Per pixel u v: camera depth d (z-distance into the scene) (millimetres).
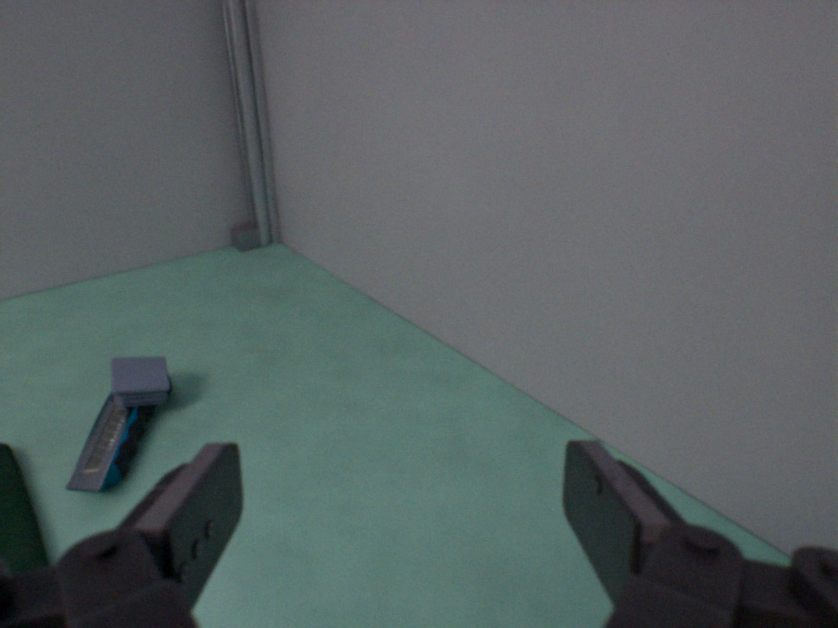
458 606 357
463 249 572
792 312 345
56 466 454
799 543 392
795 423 366
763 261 349
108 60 680
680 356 416
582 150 424
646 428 464
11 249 695
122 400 479
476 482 456
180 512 92
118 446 446
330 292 769
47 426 498
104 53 674
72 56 653
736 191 347
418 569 380
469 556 391
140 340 636
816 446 361
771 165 328
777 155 323
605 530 102
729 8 318
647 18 355
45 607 75
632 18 362
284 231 910
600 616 355
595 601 364
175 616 61
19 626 73
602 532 103
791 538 395
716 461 422
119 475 436
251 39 754
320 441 493
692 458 438
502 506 434
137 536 84
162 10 697
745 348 376
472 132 507
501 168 494
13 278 710
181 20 717
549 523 421
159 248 829
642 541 90
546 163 454
